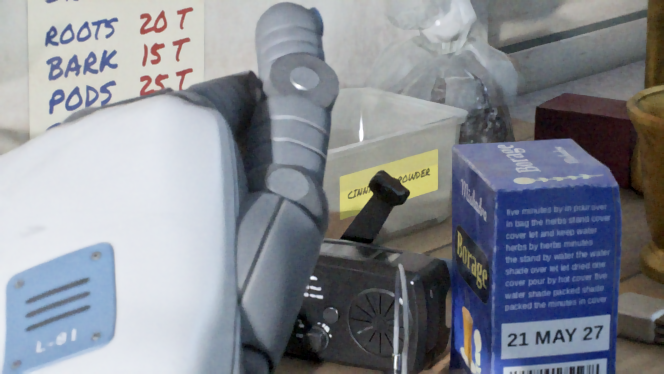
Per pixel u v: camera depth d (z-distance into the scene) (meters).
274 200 0.546
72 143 0.547
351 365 0.978
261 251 0.524
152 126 0.539
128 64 1.211
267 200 0.545
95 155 0.539
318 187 0.560
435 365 0.985
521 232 0.865
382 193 0.983
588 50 1.627
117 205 0.522
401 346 0.956
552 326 0.881
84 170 0.536
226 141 0.547
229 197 0.531
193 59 1.253
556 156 0.910
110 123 0.548
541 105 1.320
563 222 0.867
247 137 0.623
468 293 0.915
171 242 0.508
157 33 1.224
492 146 0.927
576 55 1.615
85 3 1.175
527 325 0.878
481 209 0.885
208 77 1.267
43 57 1.159
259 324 0.514
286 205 0.546
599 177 0.875
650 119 1.070
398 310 0.862
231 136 0.554
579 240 0.871
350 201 1.144
